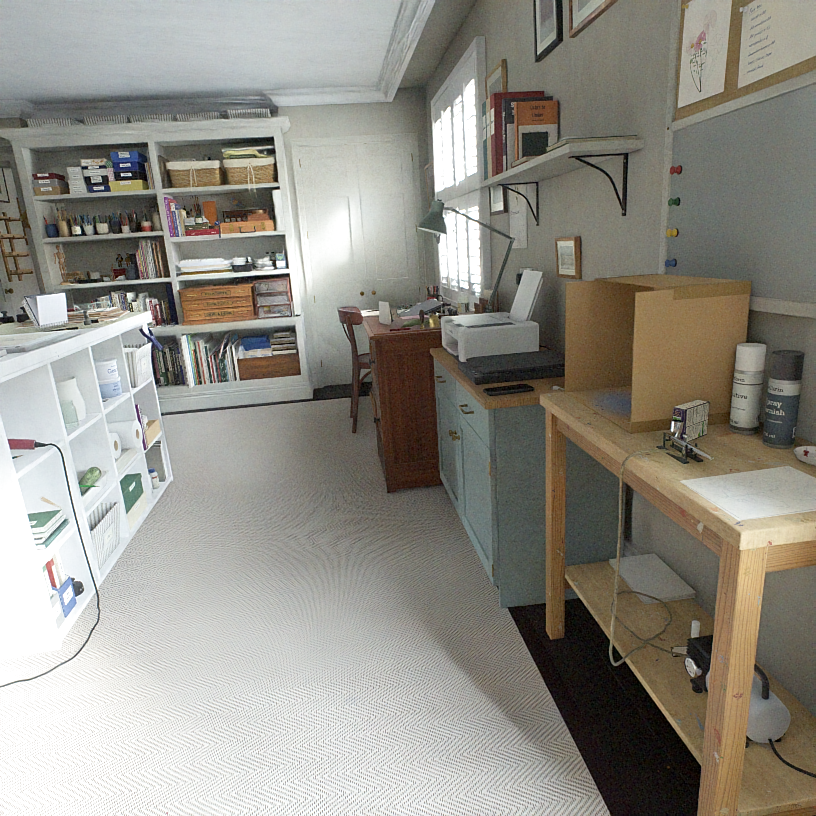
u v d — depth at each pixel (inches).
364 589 80.70
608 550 74.38
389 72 158.35
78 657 70.73
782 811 38.84
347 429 152.43
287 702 61.40
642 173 63.73
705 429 46.63
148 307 179.15
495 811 48.20
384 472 115.26
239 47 135.90
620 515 45.00
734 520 33.24
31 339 79.05
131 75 150.79
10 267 235.73
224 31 125.62
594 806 48.04
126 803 51.18
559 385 71.59
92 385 91.12
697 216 54.06
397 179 188.03
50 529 75.43
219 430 159.31
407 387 106.87
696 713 46.28
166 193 173.26
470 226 136.19
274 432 154.16
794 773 40.73
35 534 74.10
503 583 73.60
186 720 59.93
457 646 68.10
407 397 107.36
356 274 193.66
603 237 74.18
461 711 58.66
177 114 167.52
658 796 48.75
